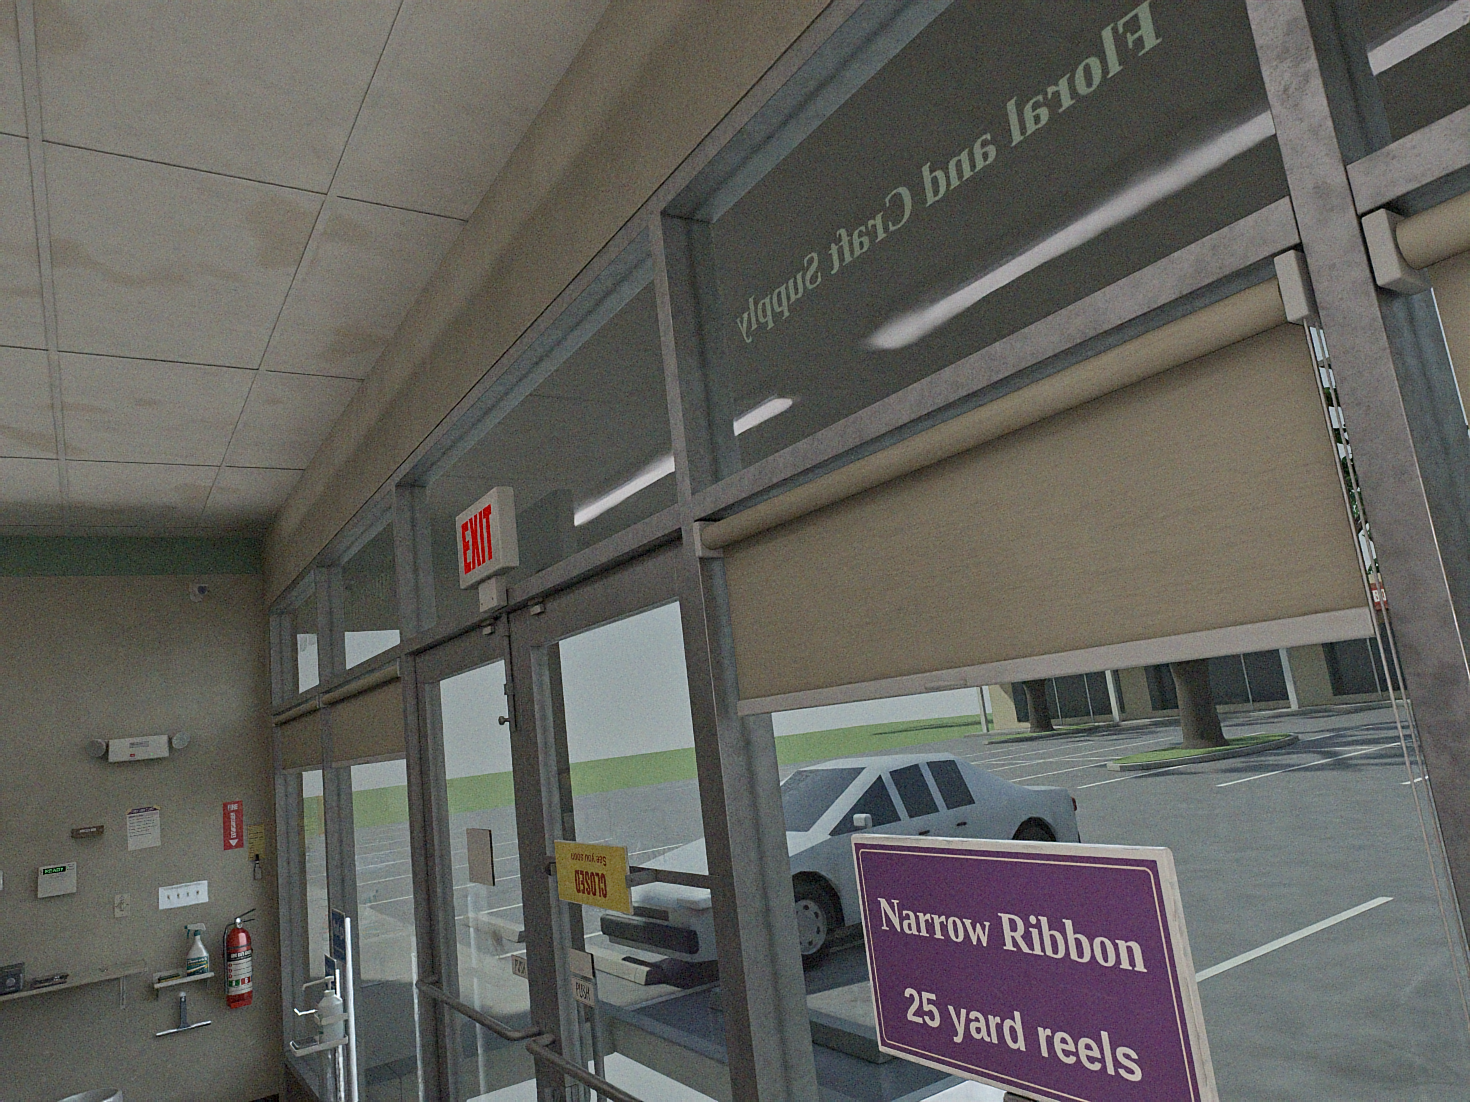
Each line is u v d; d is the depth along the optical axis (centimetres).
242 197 242.0
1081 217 259.7
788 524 149.4
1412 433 76.1
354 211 253.5
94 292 279.1
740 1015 154.3
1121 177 241.4
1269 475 88.5
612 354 315.3
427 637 297.2
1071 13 180.2
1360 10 189.0
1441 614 74.2
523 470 435.1
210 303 293.3
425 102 214.8
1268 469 88.6
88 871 504.9
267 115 213.0
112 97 202.0
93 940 500.0
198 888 528.8
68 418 368.5
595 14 194.7
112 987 500.1
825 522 141.9
